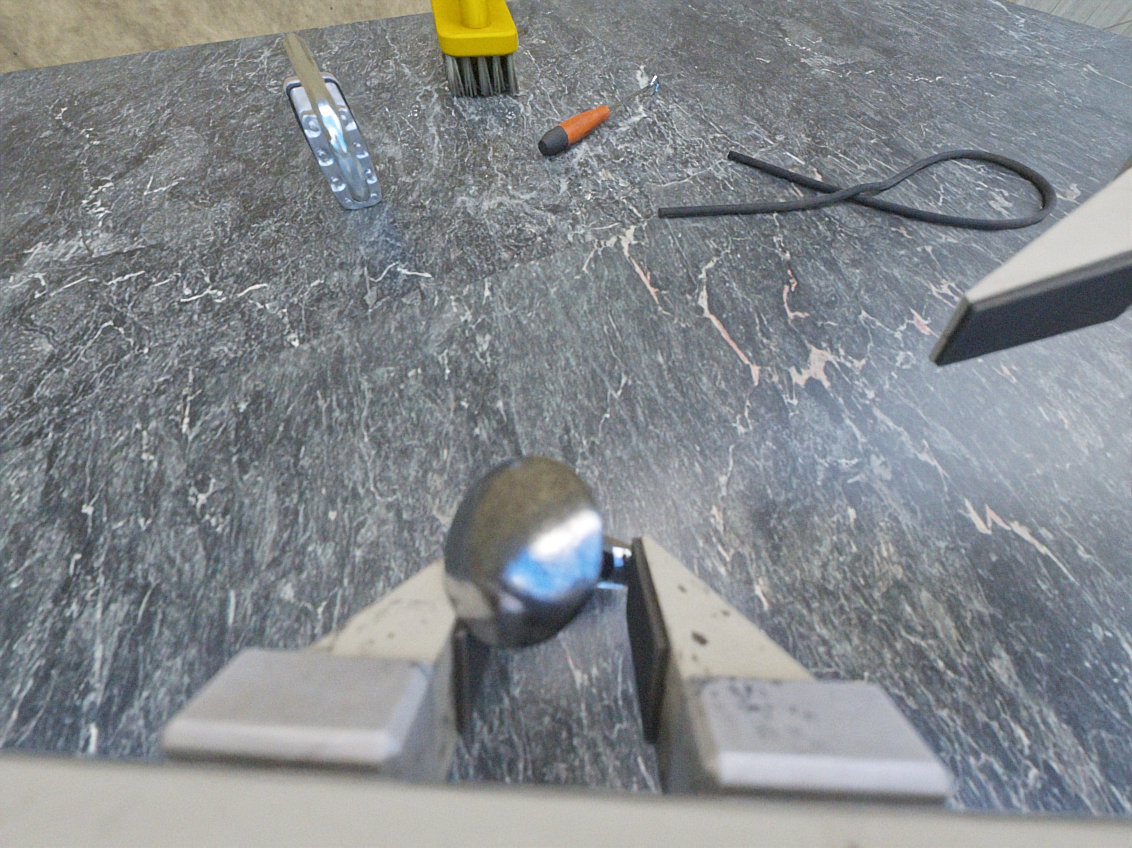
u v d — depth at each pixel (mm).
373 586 131
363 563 134
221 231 223
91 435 155
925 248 238
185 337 182
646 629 67
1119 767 112
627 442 162
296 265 210
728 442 164
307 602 127
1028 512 152
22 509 139
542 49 383
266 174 254
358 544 137
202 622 123
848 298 212
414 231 229
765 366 185
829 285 217
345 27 397
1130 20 1623
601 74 356
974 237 246
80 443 153
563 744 111
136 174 250
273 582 130
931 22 477
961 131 323
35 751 106
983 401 179
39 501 141
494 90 331
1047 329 78
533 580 54
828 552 142
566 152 282
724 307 205
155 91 310
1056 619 132
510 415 167
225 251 214
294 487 147
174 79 322
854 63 394
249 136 279
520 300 202
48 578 128
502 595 55
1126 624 132
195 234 221
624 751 111
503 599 55
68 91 306
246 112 297
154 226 223
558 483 61
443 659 56
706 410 171
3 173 246
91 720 110
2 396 163
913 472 159
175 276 203
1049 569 141
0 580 127
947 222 249
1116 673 125
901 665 124
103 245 213
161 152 264
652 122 311
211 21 409
